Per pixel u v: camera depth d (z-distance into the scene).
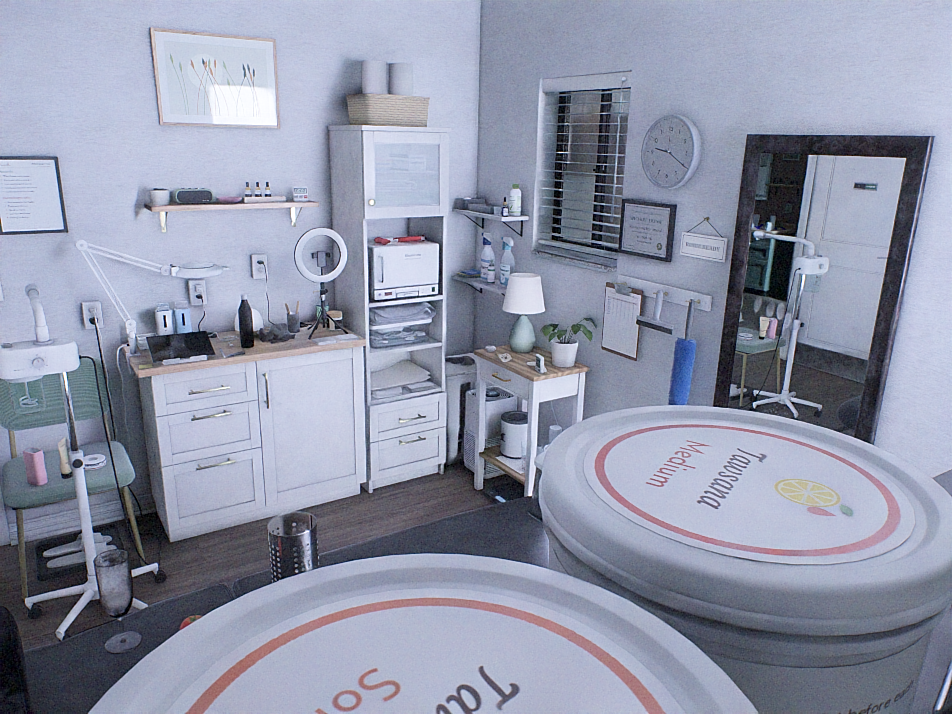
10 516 3.202
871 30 2.172
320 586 0.143
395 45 3.608
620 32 3.011
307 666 0.123
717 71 2.644
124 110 3.041
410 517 3.522
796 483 0.195
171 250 3.283
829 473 0.201
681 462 0.206
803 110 2.388
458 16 3.752
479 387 3.647
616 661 0.126
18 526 2.767
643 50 2.922
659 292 2.944
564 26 3.289
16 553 3.147
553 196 3.711
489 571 0.149
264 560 3.138
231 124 3.270
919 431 2.219
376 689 0.119
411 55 3.667
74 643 1.617
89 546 2.697
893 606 0.150
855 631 0.148
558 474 0.193
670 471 0.200
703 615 0.153
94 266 3.130
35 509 3.250
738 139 2.610
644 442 0.219
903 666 0.164
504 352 3.594
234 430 3.229
